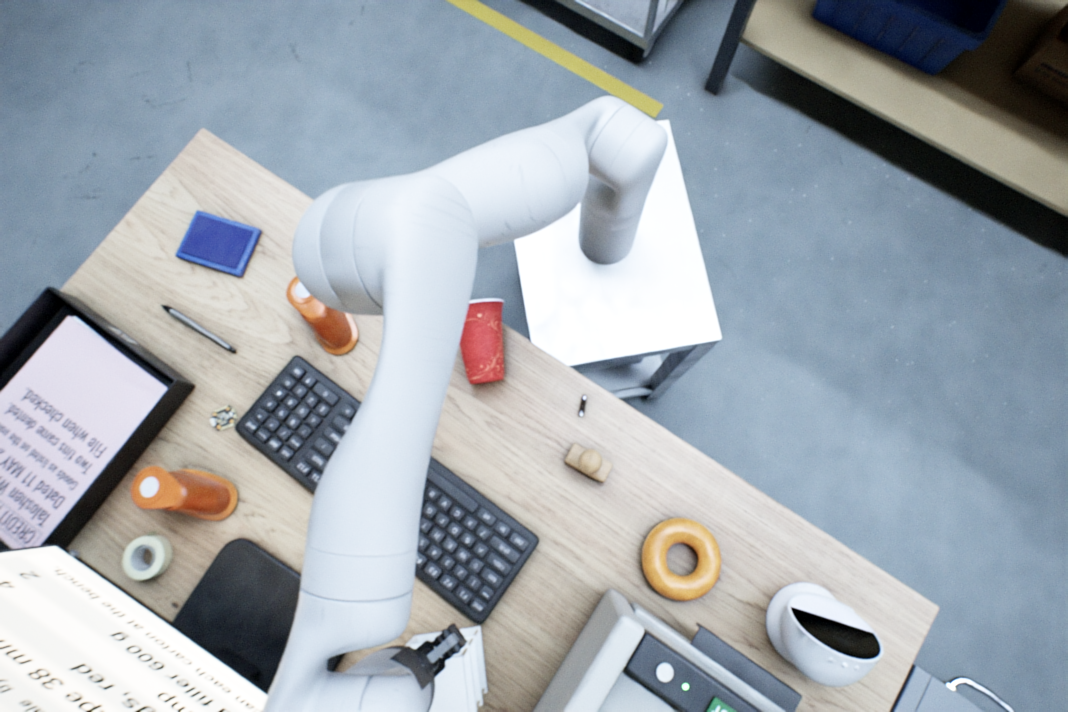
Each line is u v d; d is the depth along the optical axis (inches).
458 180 20.08
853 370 64.68
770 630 32.24
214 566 33.22
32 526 33.95
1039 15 64.19
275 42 74.91
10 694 20.03
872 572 33.18
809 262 67.46
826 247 67.82
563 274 40.37
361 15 75.61
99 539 34.16
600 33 74.48
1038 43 61.36
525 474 34.64
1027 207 68.55
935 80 62.67
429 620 32.96
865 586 33.02
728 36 63.49
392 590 15.10
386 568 14.99
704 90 72.49
